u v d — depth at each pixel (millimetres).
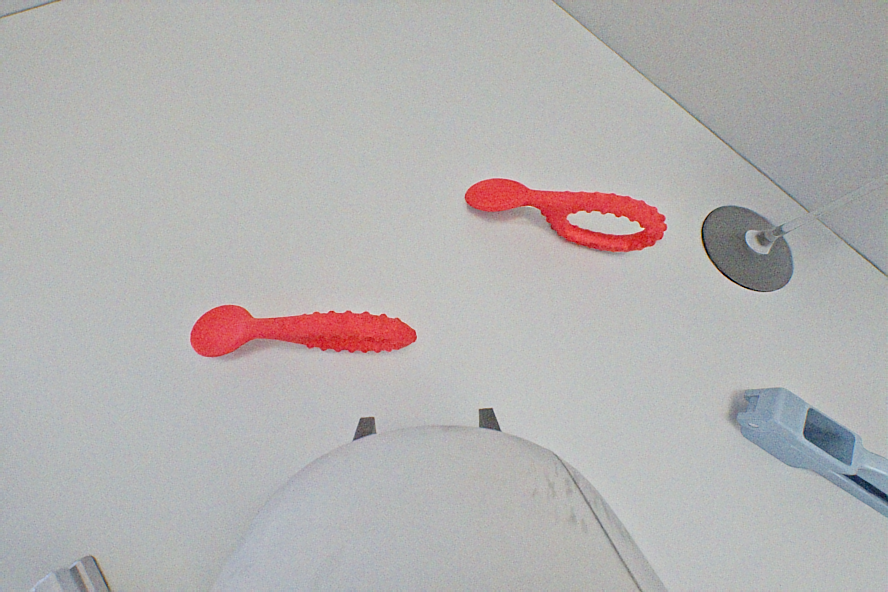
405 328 162
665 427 204
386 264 220
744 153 286
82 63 248
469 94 278
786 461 201
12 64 241
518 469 52
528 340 213
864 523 198
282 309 203
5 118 226
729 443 205
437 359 203
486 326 213
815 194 266
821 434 194
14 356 180
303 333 160
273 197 228
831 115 235
